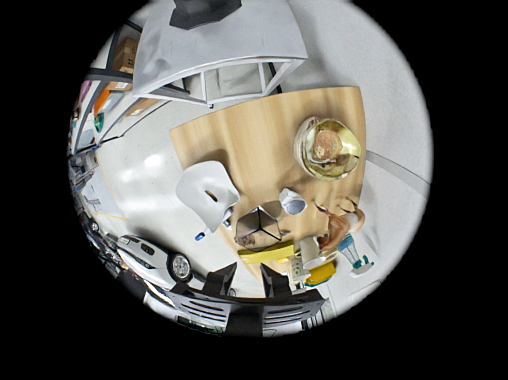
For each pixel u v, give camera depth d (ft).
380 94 0.516
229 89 3.395
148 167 4.051
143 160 3.962
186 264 5.533
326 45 0.838
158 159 3.962
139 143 3.754
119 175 4.179
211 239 5.187
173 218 4.811
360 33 0.338
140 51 0.581
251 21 0.596
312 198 1.012
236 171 0.920
